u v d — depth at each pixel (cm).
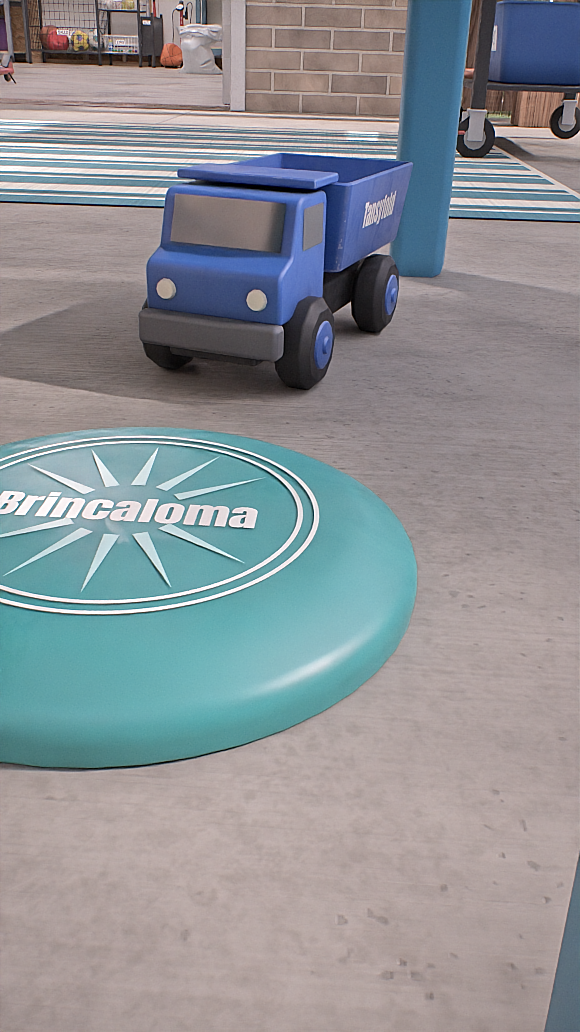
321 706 32.1
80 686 29.5
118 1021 22.0
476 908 25.2
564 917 25.0
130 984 22.9
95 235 111.5
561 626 37.9
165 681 29.9
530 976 23.4
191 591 33.3
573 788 29.5
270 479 42.4
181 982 23.0
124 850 26.7
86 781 29.1
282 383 64.3
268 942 24.1
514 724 32.2
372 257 74.0
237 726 30.1
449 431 57.0
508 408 61.0
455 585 40.5
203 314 59.9
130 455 44.3
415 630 37.3
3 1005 22.3
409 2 85.4
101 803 28.3
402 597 36.1
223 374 65.7
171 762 30.0
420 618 38.1
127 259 99.6
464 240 115.6
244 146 212.7
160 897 25.3
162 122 275.8
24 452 44.1
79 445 45.1
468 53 323.5
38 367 65.9
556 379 66.8
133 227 117.0
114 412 58.3
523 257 107.0
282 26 318.2
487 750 31.0
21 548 35.9
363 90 325.4
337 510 39.7
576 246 114.2
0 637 30.8
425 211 92.6
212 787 29.1
